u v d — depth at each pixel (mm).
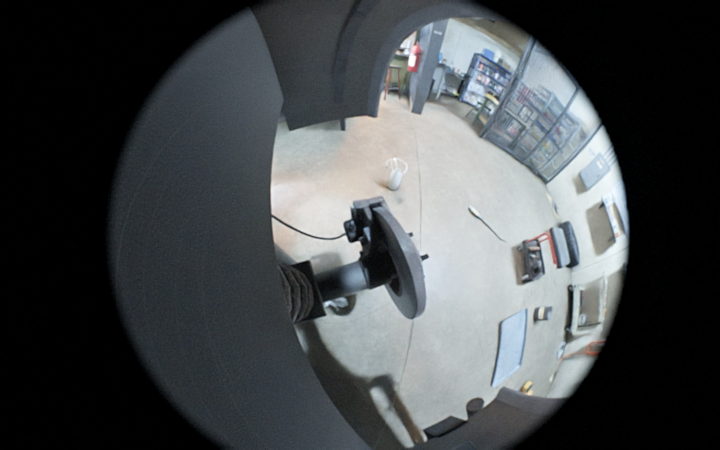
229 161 65
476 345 606
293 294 207
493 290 742
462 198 994
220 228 54
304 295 244
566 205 998
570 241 711
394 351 614
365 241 334
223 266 50
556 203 1273
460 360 575
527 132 987
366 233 324
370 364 582
